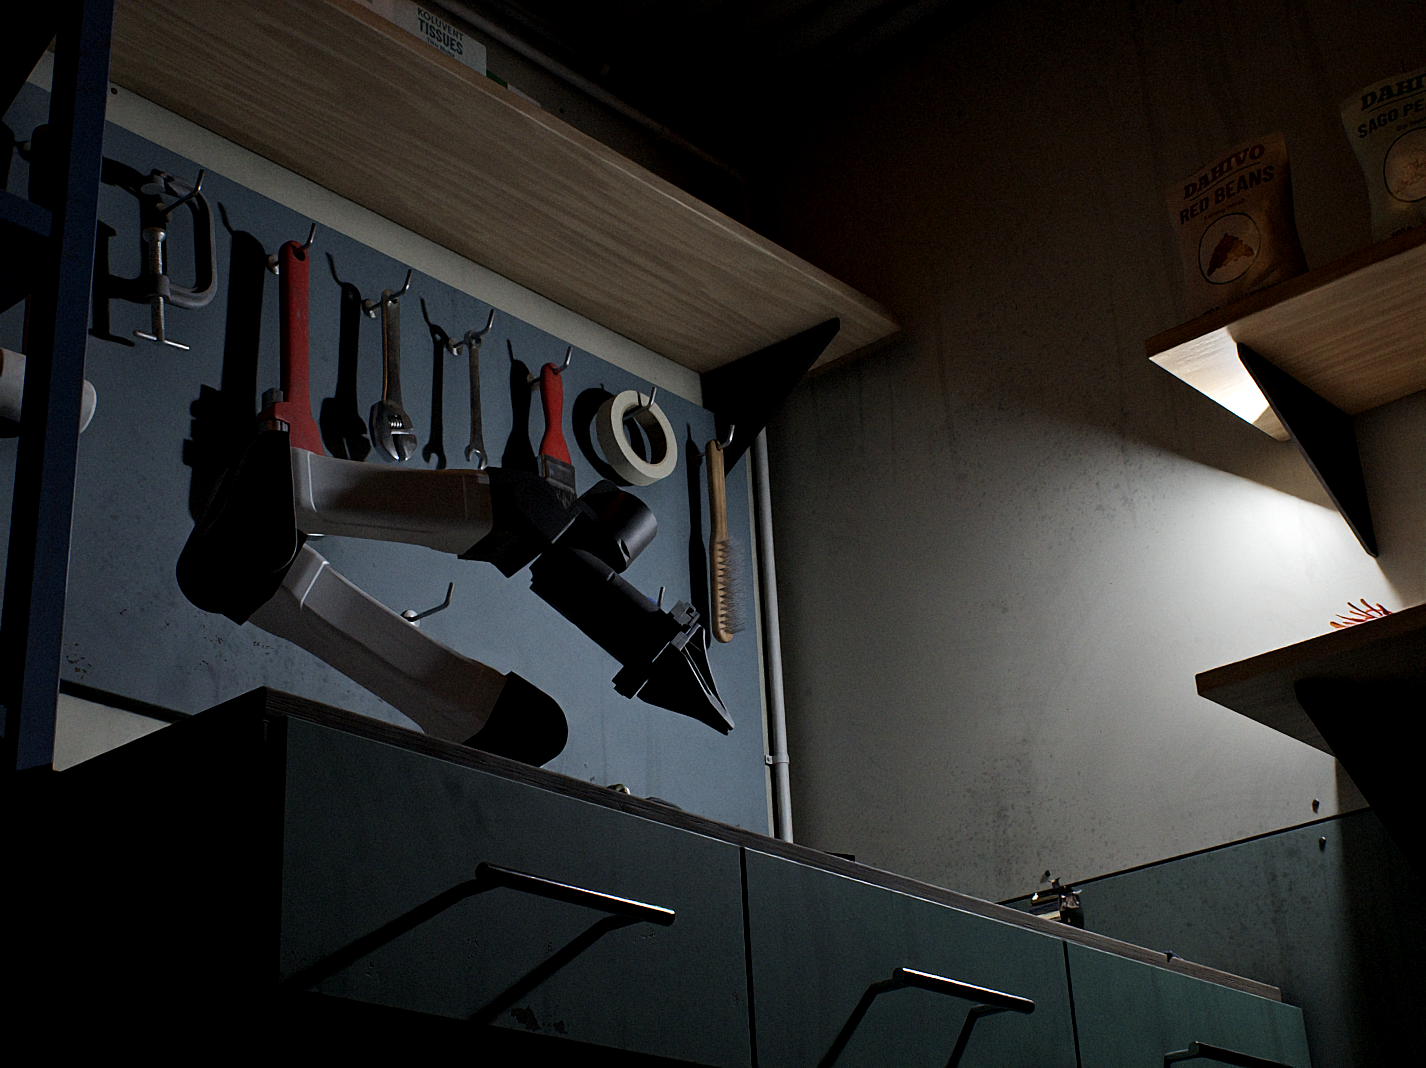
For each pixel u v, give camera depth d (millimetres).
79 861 1453
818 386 2921
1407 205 2126
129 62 2257
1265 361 2253
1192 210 2317
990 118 2859
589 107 2902
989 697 2589
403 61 2275
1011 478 2663
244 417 2252
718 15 2956
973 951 1818
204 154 2352
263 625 1756
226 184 2339
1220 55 2642
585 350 2731
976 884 2523
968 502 2695
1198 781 2374
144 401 2161
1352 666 2038
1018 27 2873
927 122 2932
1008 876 2498
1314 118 2527
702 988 1557
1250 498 2435
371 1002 1333
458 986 1389
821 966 1664
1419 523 2292
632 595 1892
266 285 2335
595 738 2491
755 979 1603
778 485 2916
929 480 2747
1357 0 2535
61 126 1617
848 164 3007
